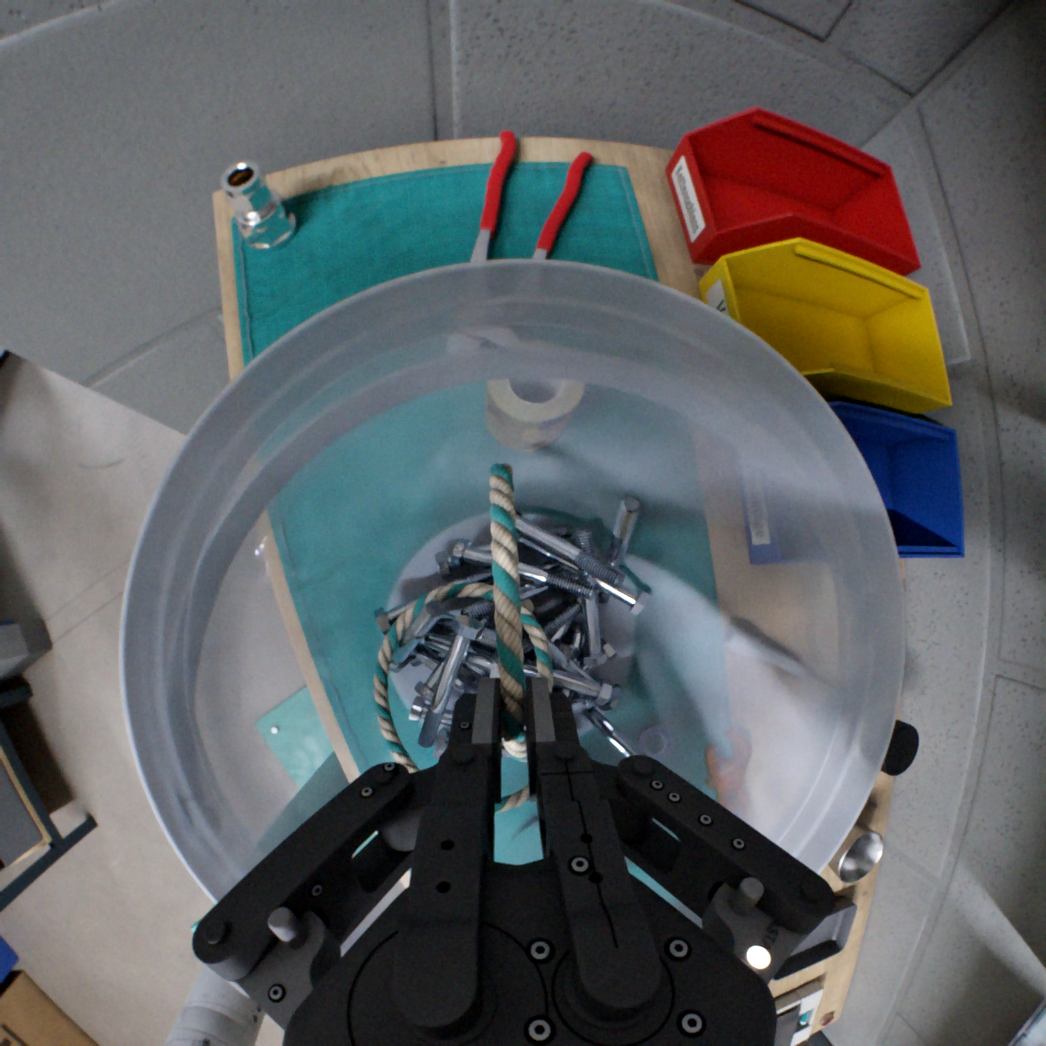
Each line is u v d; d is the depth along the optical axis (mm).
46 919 785
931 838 406
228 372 236
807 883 83
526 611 201
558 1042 57
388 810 85
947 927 405
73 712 666
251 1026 321
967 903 371
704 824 93
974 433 203
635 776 102
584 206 130
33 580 461
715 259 164
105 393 142
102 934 920
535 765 112
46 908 776
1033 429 160
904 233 122
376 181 83
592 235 144
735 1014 64
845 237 124
